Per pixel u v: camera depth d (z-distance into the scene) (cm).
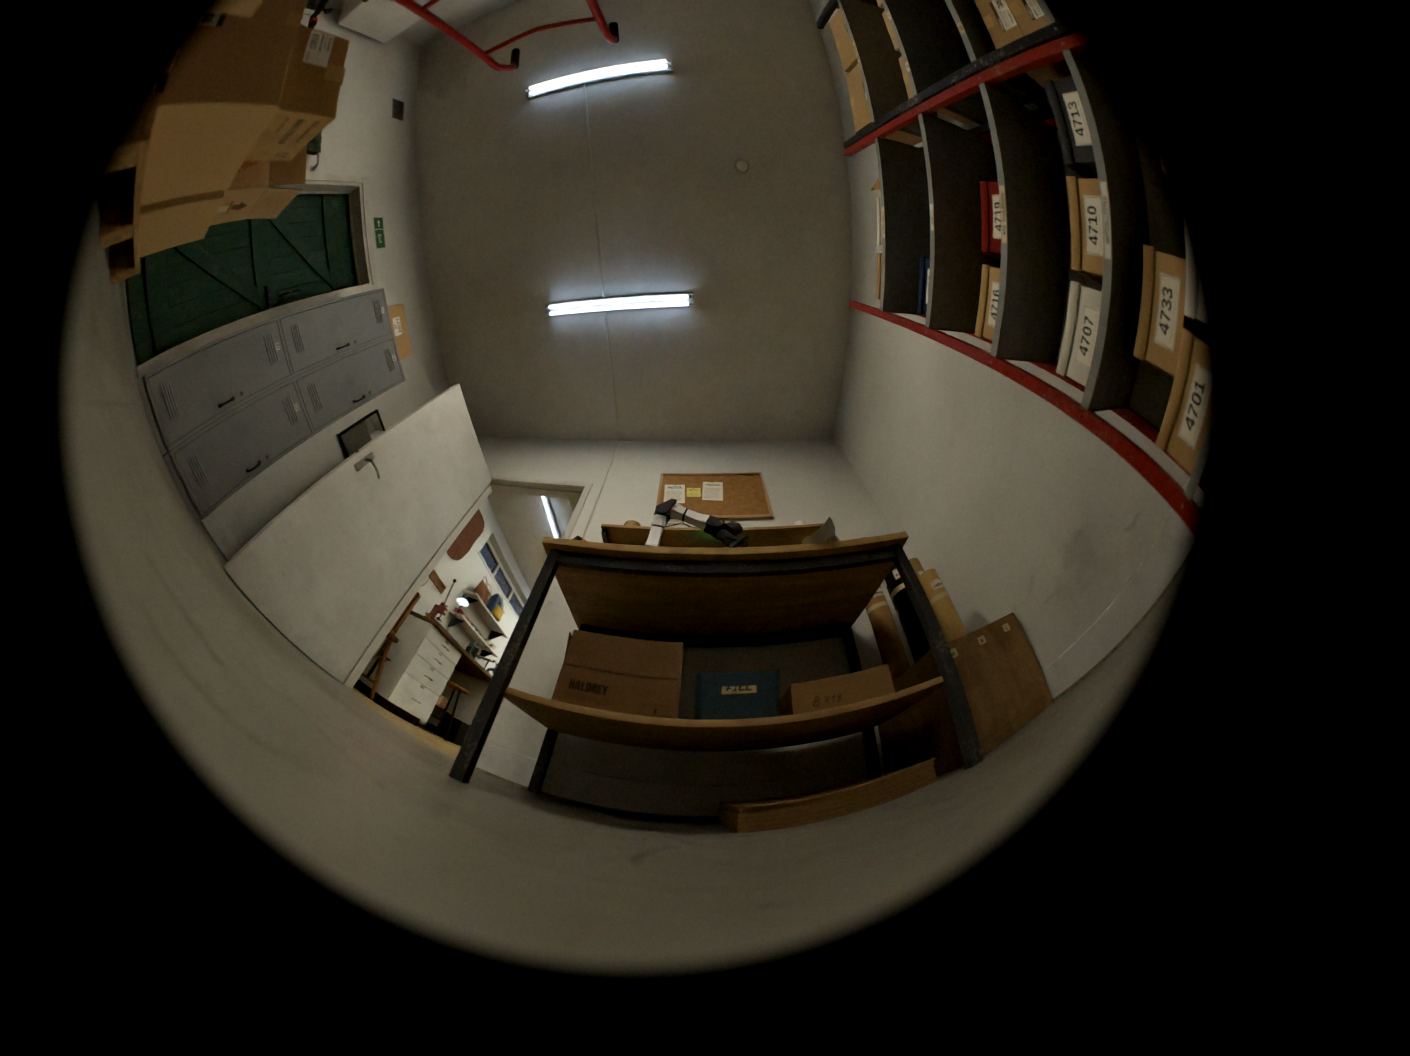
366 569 124.9
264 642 28.3
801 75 152.0
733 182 204.7
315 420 131.0
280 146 27.7
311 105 24.2
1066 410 28.8
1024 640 34.9
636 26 152.2
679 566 98.6
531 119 200.6
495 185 228.7
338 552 110.0
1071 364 28.4
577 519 213.5
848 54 78.4
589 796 58.6
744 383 268.1
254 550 63.7
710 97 176.8
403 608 146.5
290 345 112.5
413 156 217.6
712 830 29.7
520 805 31.2
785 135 180.1
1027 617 40.1
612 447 299.6
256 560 63.2
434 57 168.5
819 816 23.4
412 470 174.2
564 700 67.1
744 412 278.6
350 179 157.0
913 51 41.6
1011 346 51.7
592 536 198.3
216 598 18.5
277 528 78.8
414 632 175.3
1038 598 38.5
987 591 67.6
